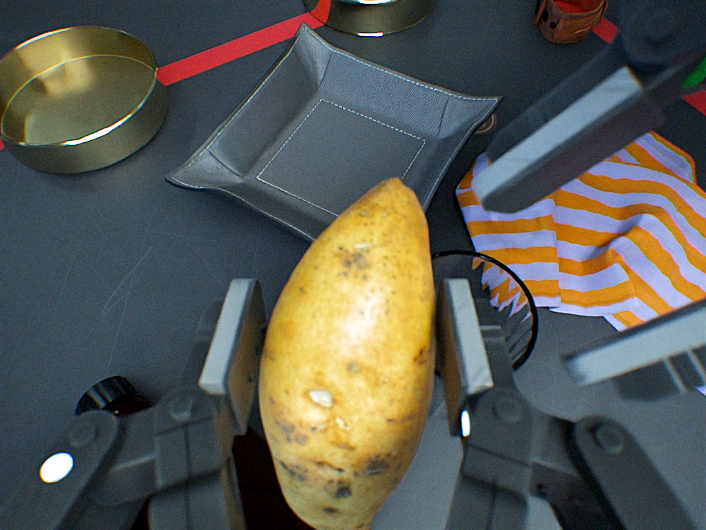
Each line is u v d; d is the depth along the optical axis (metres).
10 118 0.401
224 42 0.456
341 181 0.371
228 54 0.448
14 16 0.475
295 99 0.402
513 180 0.101
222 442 0.107
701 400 0.295
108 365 0.305
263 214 0.321
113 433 0.096
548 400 0.295
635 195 0.341
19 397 0.296
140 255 0.344
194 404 0.100
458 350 0.111
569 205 0.342
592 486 0.089
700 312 0.079
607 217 0.338
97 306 0.325
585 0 0.471
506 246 0.329
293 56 0.406
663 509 0.083
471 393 0.106
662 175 0.344
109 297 0.328
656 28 0.081
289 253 0.345
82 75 0.426
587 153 0.100
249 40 0.457
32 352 0.309
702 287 0.328
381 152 0.386
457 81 0.431
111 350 0.310
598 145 0.099
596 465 0.089
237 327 0.118
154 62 0.390
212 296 0.329
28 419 0.289
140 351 0.310
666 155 0.378
